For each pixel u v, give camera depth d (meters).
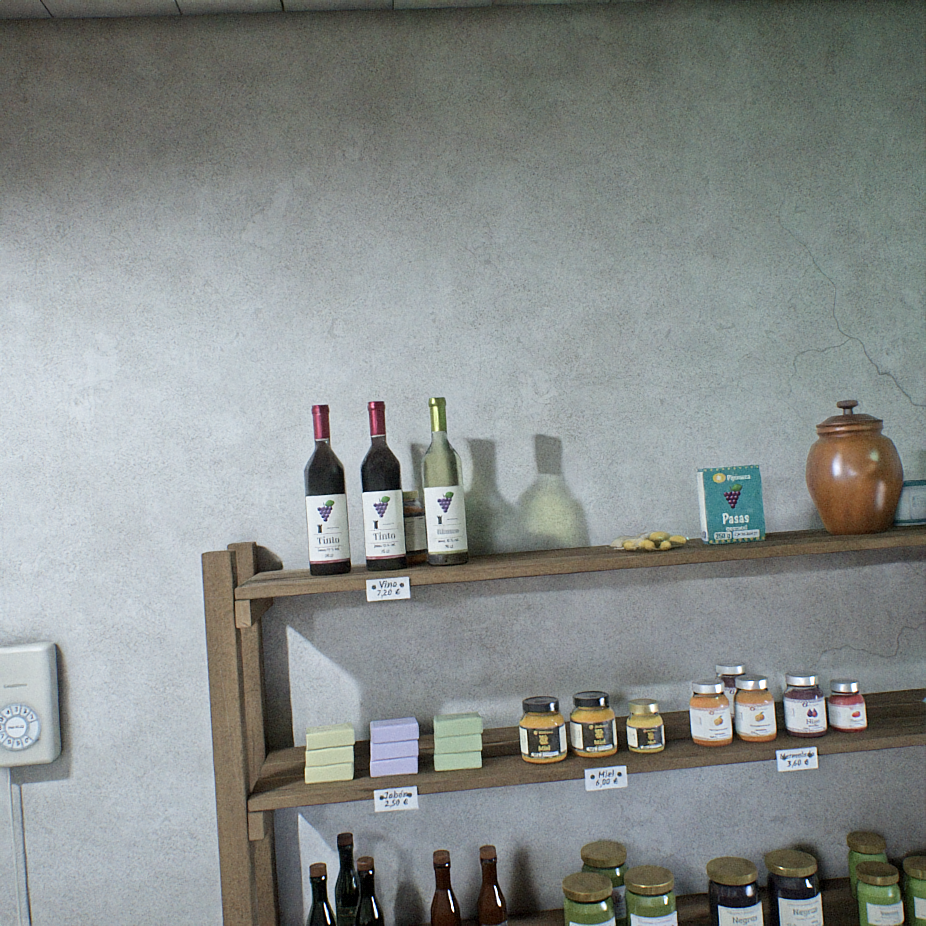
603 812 1.882
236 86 1.882
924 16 2.009
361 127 1.899
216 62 1.880
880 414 1.964
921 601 1.955
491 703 1.873
